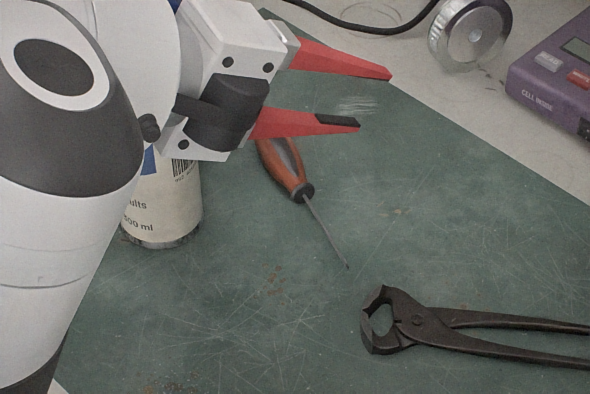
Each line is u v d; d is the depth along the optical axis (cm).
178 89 53.1
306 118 63.5
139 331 69.1
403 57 88.4
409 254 73.4
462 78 86.5
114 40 48.5
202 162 79.8
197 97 54.0
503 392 65.5
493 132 82.0
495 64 87.7
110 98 40.3
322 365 67.1
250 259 73.2
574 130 80.3
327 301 70.7
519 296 70.7
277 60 55.5
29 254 39.3
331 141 81.2
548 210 76.0
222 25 54.0
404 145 80.8
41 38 41.0
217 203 76.9
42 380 45.7
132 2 50.0
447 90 85.5
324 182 78.2
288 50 57.1
